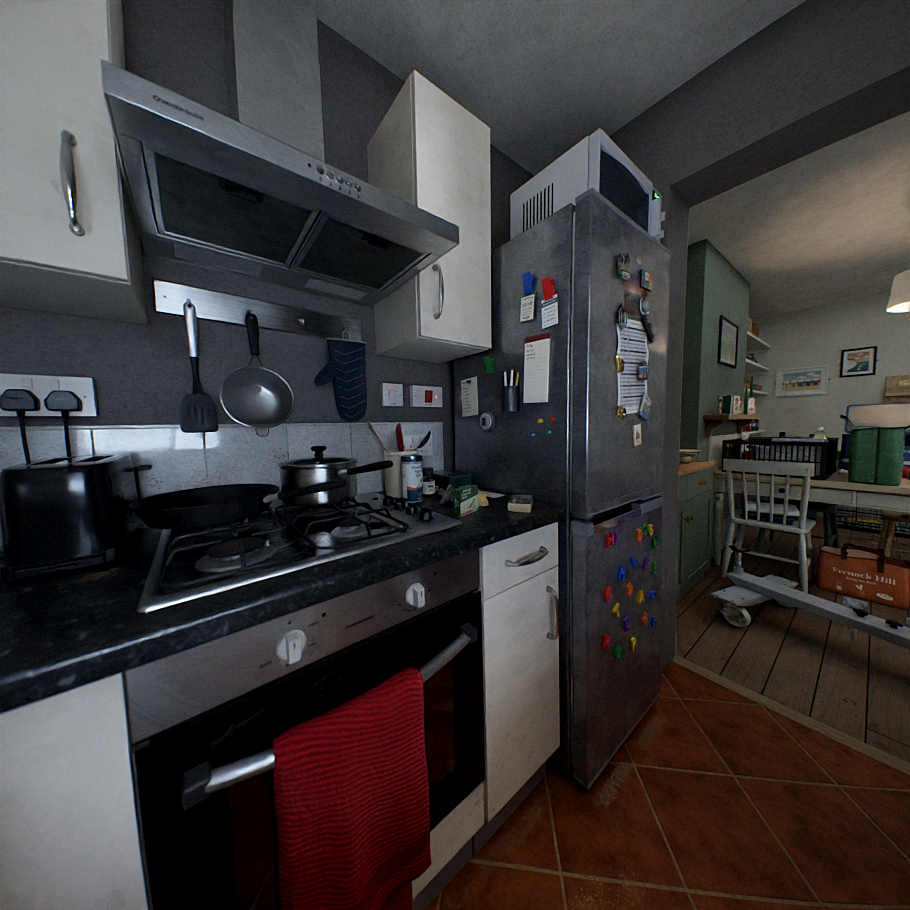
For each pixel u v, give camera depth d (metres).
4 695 0.335
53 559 0.561
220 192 0.618
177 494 0.831
